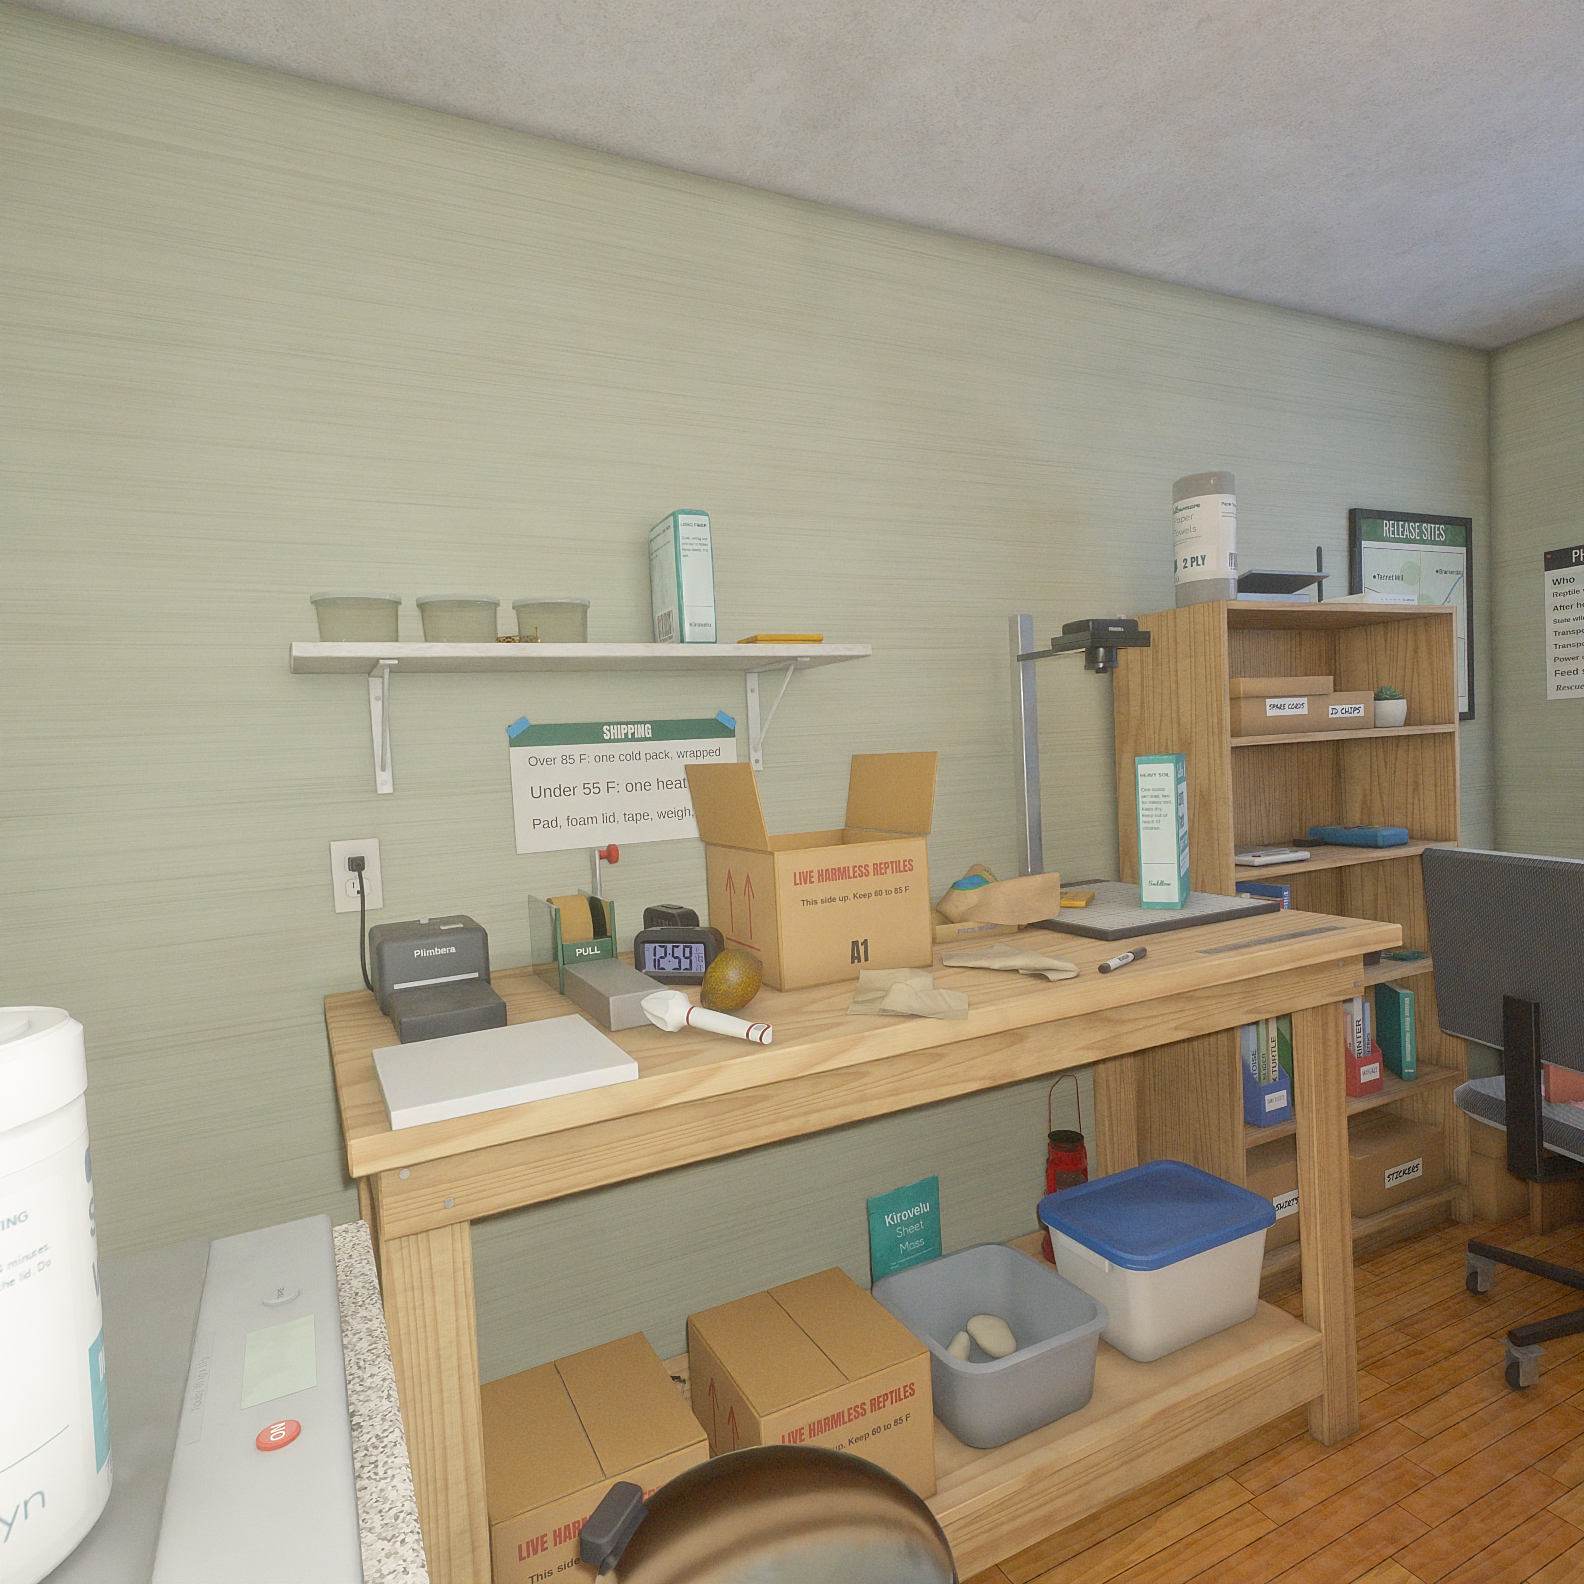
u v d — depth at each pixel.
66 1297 0.390
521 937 1.705
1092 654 1.863
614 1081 1.044
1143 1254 1.609
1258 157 1.878
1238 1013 1.550
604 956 1.485
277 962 1.537
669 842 1.824
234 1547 0.396
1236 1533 1.552
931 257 2.061
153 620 1.457
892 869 1.478
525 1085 1.002
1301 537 2.604
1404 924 2.524
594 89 1.585
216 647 1.493
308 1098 1.561
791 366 1.919
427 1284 1.045
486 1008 1.282
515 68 1.531
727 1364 1.368
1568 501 2.808
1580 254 2.372
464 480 1.648
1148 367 2.345
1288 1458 1.702
